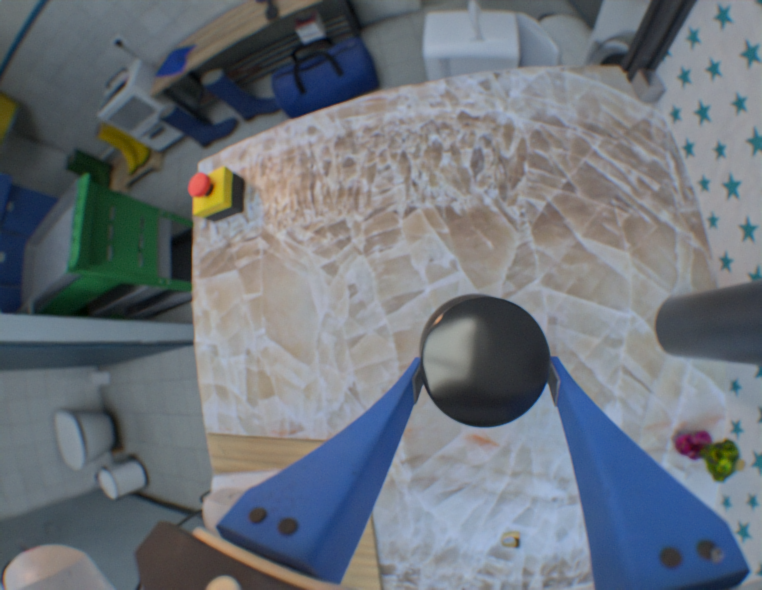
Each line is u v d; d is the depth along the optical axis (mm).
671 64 233
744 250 214
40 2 467
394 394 108
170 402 1513
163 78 1133
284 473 71
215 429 469
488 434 356
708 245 279
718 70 161
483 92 378
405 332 392
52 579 99
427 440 376
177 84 1425
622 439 62
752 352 145
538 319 348
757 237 189
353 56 1057
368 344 404
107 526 1056
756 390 203
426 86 402
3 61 588
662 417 291
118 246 888
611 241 325
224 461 448
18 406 1110
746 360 157
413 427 382
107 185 1717
